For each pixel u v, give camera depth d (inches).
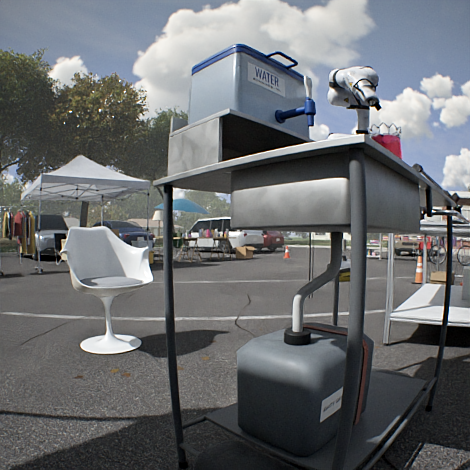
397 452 35.62
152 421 46.85
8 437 33.19
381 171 22.00
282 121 32.81
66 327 98.00
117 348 80.23
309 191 21.91
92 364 68.75
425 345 79.95
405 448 36.13
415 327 98.93
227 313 127.54
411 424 42.34
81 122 808.95
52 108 842.41
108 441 39.12
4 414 38.61
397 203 24.52
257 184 25.10
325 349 30.35
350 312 19.59
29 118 745.09
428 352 74.20
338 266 29.22
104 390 56.14
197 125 30.59
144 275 88.71
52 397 49.16
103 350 77.87
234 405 40.33
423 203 43.17
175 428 34.83
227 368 71.36
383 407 37.20
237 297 163.49
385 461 34.14
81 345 80.31
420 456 33.22
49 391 51.28
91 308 130.22
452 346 75.91
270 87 31.74
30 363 62.96
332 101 47.06
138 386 59.70
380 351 78.97
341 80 40.52
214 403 54.50
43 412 42.92
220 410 38.89
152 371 67.95
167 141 1157.34
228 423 35.68
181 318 118.37
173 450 39.26
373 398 40.14
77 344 81.94
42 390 50.96
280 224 23.80
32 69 767.02
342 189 20.19
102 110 808.50
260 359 30.93
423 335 89.28
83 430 40.66
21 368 58.88
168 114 1159.50
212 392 58.98
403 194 25.71
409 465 31.88
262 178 24.71
